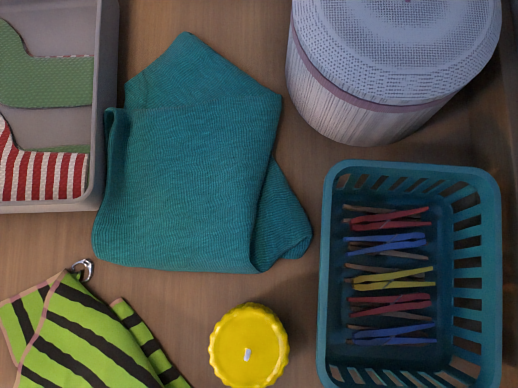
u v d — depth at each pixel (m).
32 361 0.385
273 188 0.405
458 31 0.303
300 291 0.406
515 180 0.352
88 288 0.409
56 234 0.419
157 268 0.397
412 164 0.339
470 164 0.426
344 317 0.400
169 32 0.454
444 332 0.392
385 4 0.305
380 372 0.365
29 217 0.422
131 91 0.431
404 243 0.389
